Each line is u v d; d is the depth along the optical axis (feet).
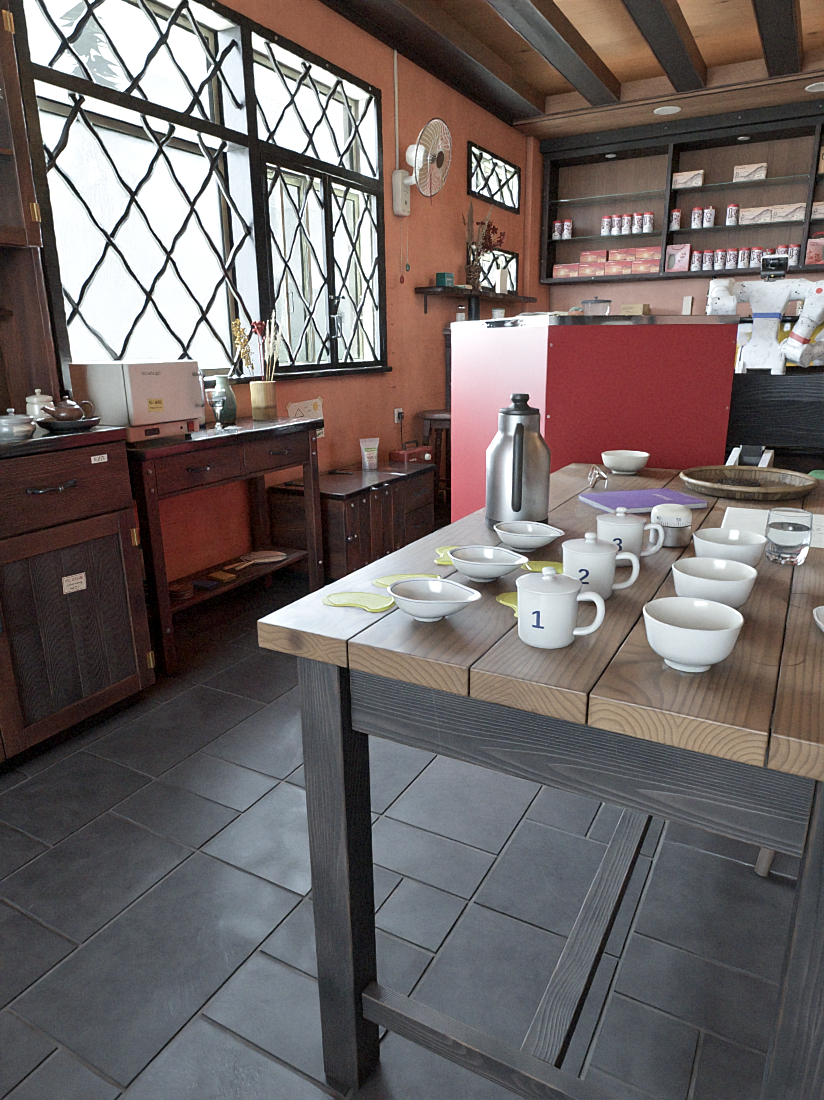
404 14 11.280
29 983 4.158
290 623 2.827
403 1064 3.661
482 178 16.089
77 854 5.221
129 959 4.316
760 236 17.448
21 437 5.863
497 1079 3.109
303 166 10.633
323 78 11.197
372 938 3.444
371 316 13.109
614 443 6.672
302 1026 3.875
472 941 4.412
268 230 10.151
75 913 4.674
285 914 4.643
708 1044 3.735
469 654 2.521
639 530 3.415
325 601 3.055
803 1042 2.300
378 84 12.144
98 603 6.611
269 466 9.104
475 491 8.127
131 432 7.337
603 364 6.424
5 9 5.949
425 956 4.310
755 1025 3.833
